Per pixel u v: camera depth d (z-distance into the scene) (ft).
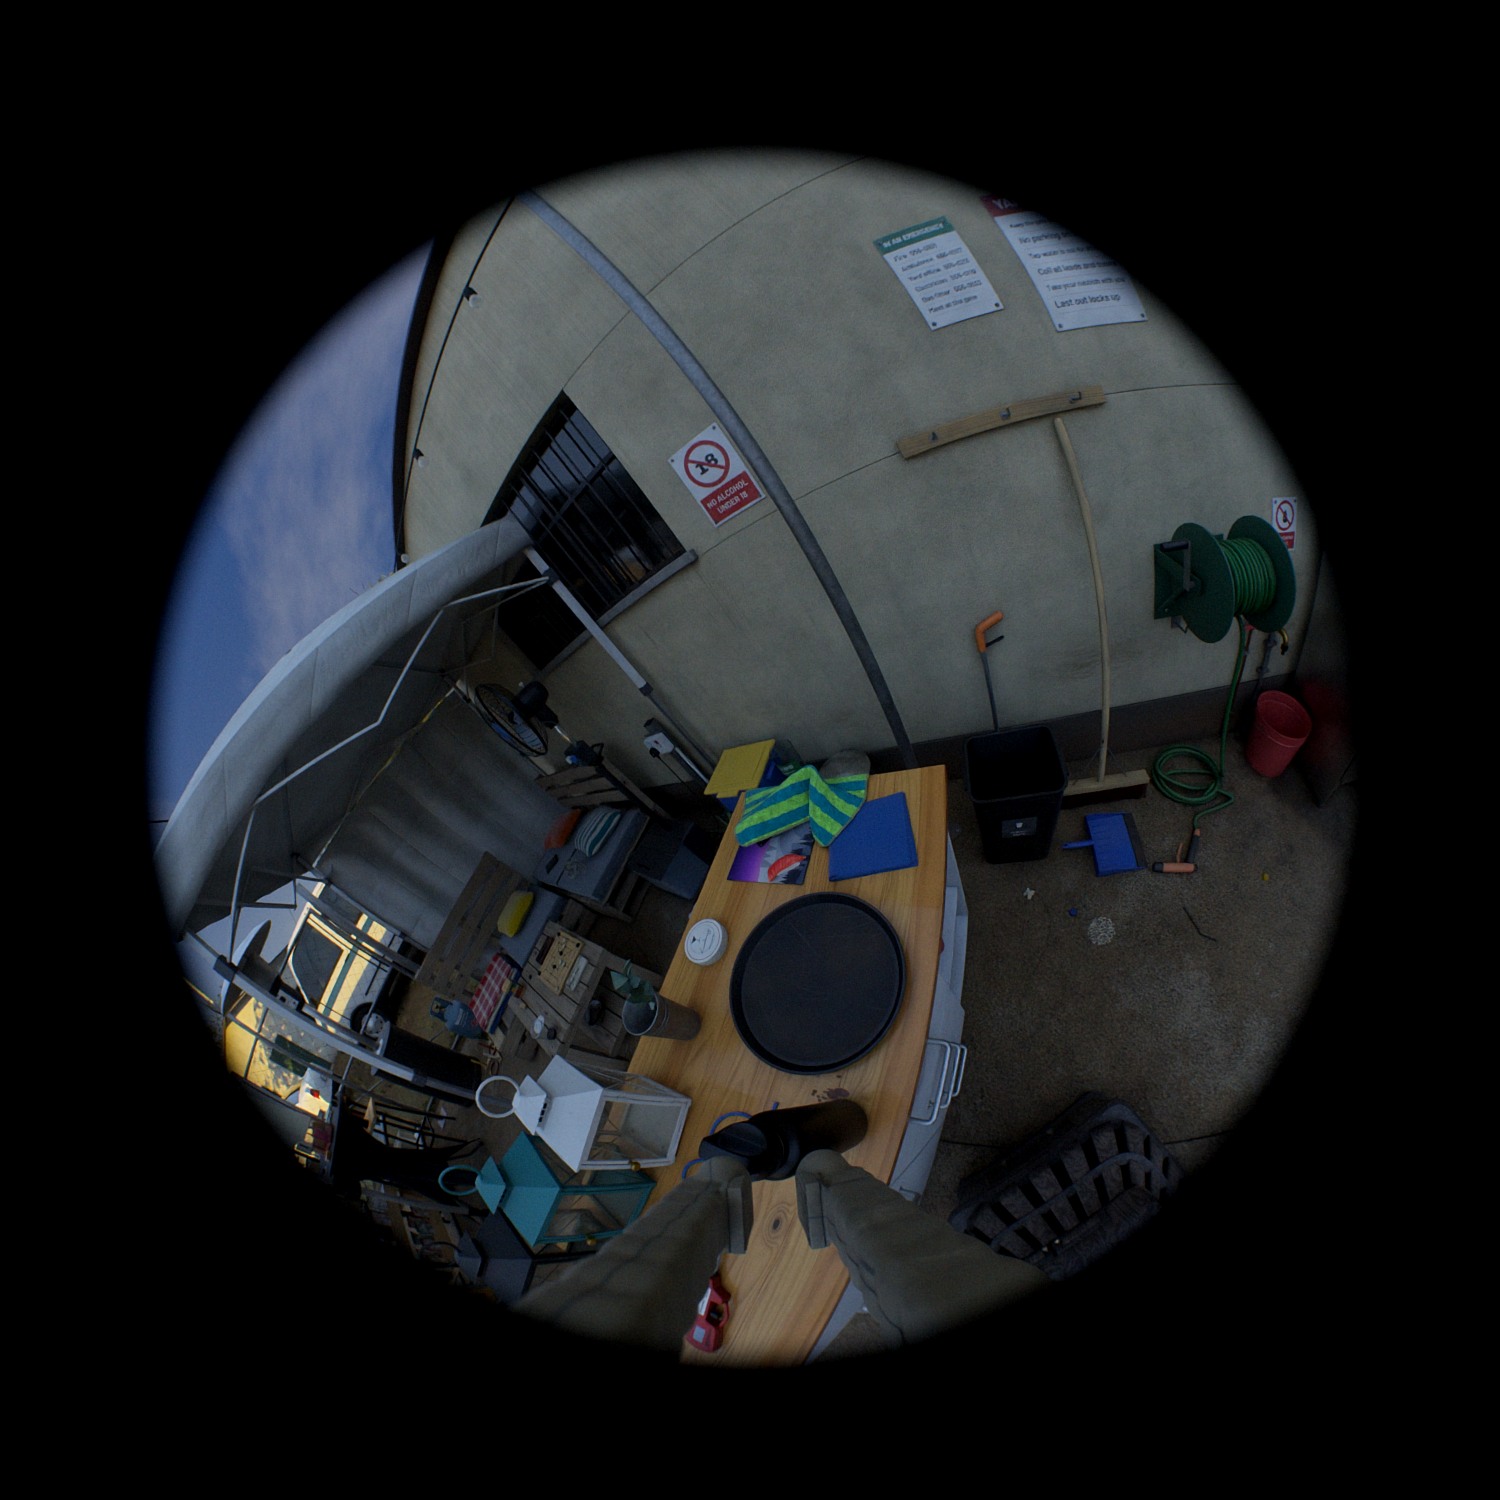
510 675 6.955
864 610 3.777
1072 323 0.850
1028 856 3.612
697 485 3.171
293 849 3.791
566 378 2.320
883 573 3.377
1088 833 3.331
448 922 6.381
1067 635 2.999
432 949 5.861
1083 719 3.571
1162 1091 1.102
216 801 0.892
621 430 2.799
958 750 4.758
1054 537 2.373
